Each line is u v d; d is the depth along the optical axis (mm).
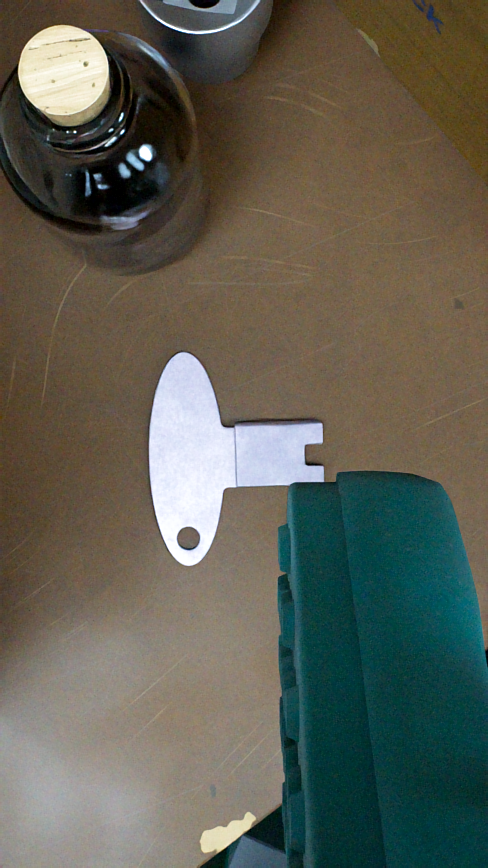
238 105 321
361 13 307
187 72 312
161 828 315
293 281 318
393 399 317
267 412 318
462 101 288
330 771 63
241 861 884
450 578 78
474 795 60
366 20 307
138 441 318
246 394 318
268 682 315
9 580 318
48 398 320
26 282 321
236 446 315
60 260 321
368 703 67
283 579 94
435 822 59
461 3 248
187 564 316
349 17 317
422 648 71
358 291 318
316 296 318
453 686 69
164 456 317
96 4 323
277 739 315
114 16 322
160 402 317
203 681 316
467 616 76
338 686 69
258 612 316
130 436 319
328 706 67
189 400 317
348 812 61
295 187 319
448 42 270
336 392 317
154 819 315
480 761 63
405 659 70
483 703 68
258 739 315
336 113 320
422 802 60
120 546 318
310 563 80
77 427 319
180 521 316
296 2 321
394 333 317
